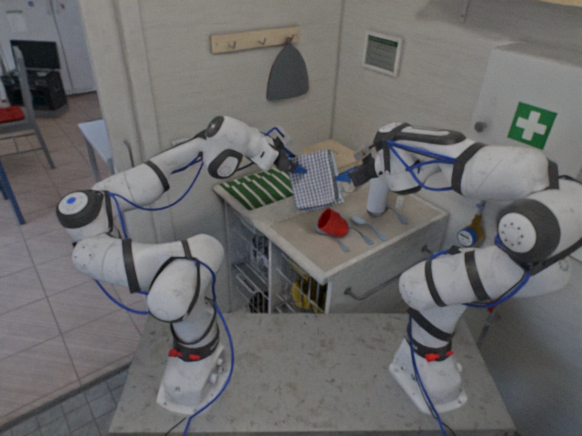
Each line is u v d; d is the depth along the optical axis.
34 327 2.291
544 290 0.778
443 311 1.068
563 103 1.115
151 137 1.549
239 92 1.700
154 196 1.179
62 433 1.822
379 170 1.177
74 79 5.225
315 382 1.165
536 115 1.178
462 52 1.452
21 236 2.945
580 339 1.440
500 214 0.744
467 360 1.242
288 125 1.938
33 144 4.156
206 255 1.014
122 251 1.000
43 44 4.649
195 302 0.945
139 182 1.148
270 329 1.314
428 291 0.952
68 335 2.254
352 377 1.182
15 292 2.501
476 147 0.850
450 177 0.887
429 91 1.604
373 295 1.629
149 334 1.283
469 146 0.858
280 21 1.664
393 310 1.809
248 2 1.547
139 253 0.999
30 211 3.200
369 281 1.556
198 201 1.828
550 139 1.169
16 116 3.475
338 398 1.127
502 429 1.072
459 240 1.587
